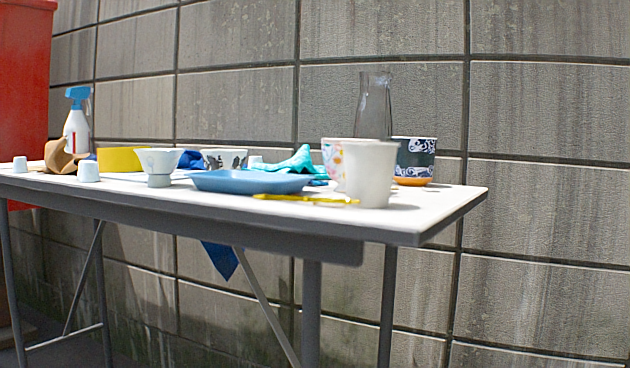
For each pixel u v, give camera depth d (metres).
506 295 0.930
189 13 1.264
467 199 0.692
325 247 0.560
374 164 0.568
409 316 1.037
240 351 1.281
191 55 1.271
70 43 1.553
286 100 1.139
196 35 1.257
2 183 0.883
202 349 1.353
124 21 1.400
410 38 0.979
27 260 1.837
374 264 1.067
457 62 0.938
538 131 0.874
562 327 0.875
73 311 1.168
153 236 1.404
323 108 1.093
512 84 0.889
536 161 0.887
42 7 1.404
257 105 1.180
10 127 1.371
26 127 1.427
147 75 1.371
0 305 1.508
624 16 0.763
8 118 1.361
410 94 0.993
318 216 0.523
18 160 0.900
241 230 0.617
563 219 0.863
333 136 1.088
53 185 0.771
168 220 0.680
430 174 0.837
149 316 1.454
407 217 0.528
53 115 1.635
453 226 0.973
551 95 0.854
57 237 1.686
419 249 1.014
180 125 1.311
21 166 0.903
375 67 1.024
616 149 0.802
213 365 1.339
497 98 0.907
